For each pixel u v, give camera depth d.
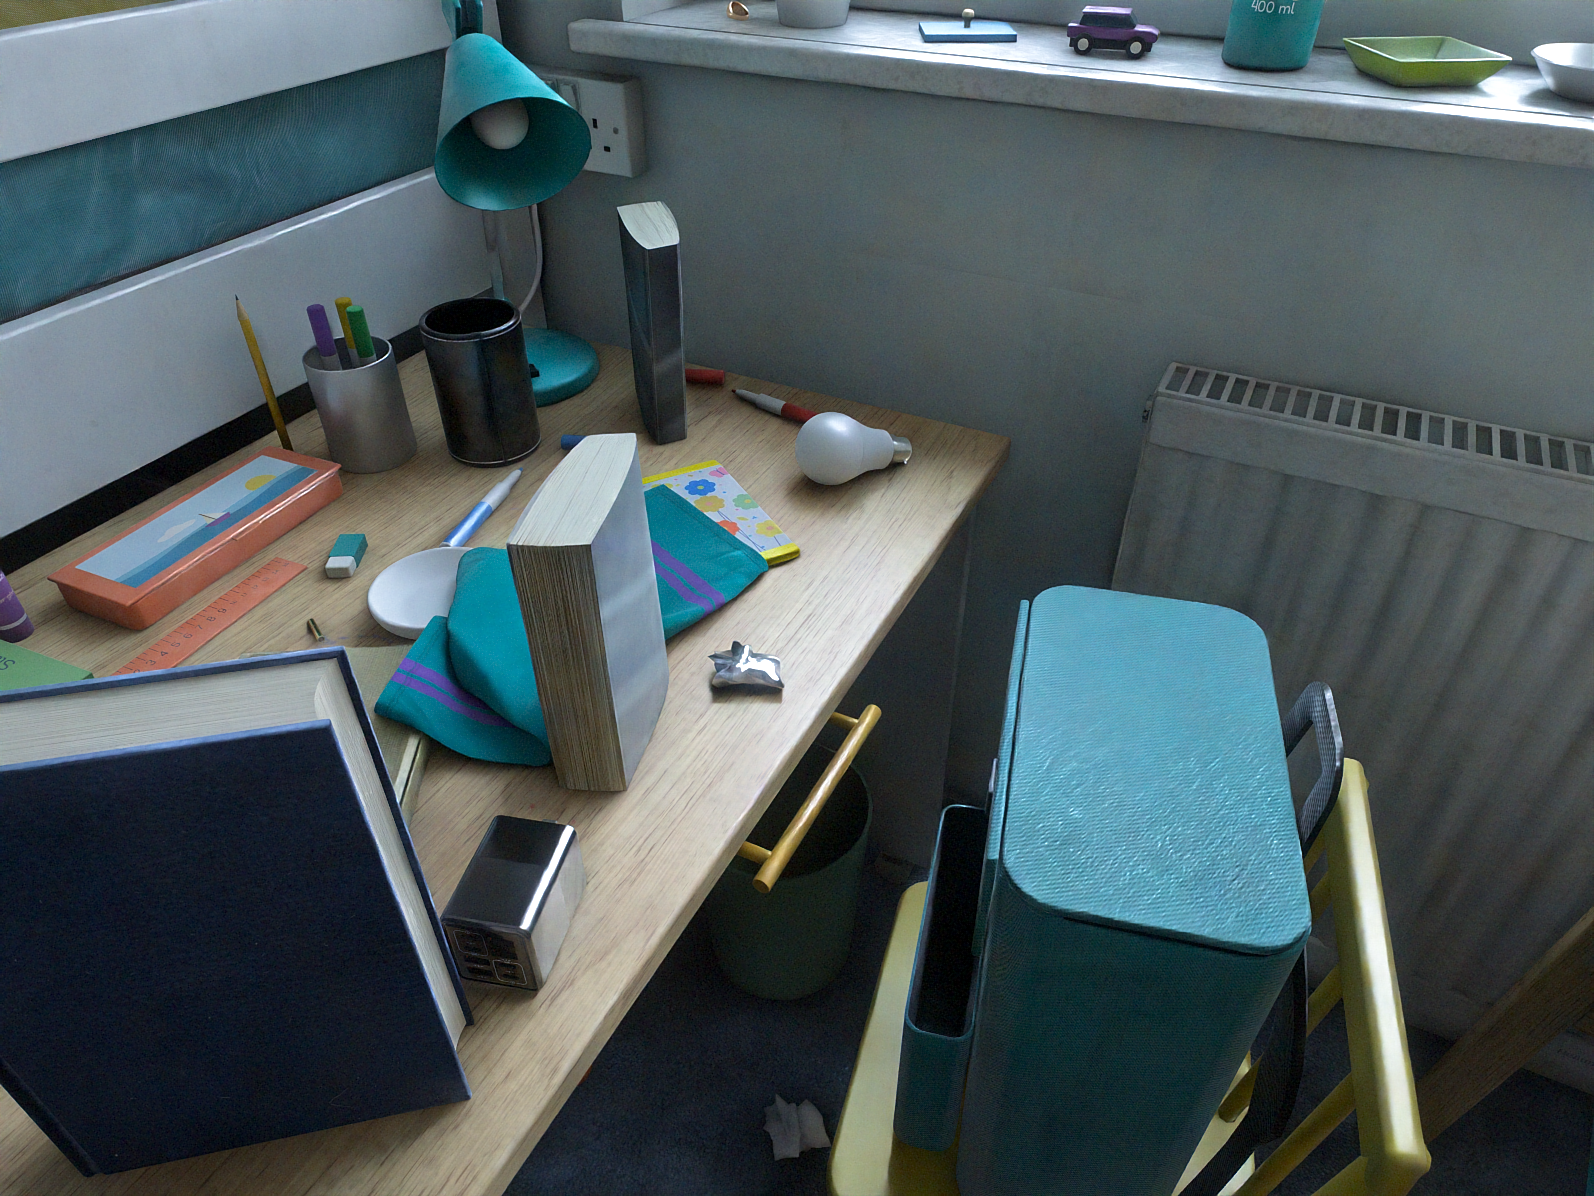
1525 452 0.842
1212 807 0.559
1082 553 1.080
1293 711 0.620
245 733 0.328
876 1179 0.761
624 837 0.591
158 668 0.699
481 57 0.801
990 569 1.144
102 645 0.721
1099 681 0.637
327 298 0.941
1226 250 0.860
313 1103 0.450
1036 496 1.068
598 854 0.582
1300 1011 0.580
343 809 0.354
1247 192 0.829
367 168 0.971
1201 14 0.915
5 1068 0.398
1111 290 0.920
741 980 1.223
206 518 0.794
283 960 0.392
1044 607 0.694
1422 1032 1.203
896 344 1.045
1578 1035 1.013
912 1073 0.698
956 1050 0.670
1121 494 1.023
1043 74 0.821
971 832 0.829
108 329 0.776
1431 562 0.823
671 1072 1.164
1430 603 0.847
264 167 0.883
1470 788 0.916
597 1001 0.512
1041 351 0.980
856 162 0.960
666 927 0.546
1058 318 0.955
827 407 0.996
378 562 0.798
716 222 1.061
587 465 0.571
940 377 1.043
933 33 0.907
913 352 1.041
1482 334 0.810
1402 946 1.050
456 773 0.629
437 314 0.879
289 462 0.860
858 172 0.965
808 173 0.987
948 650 1.101
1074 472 1.033
